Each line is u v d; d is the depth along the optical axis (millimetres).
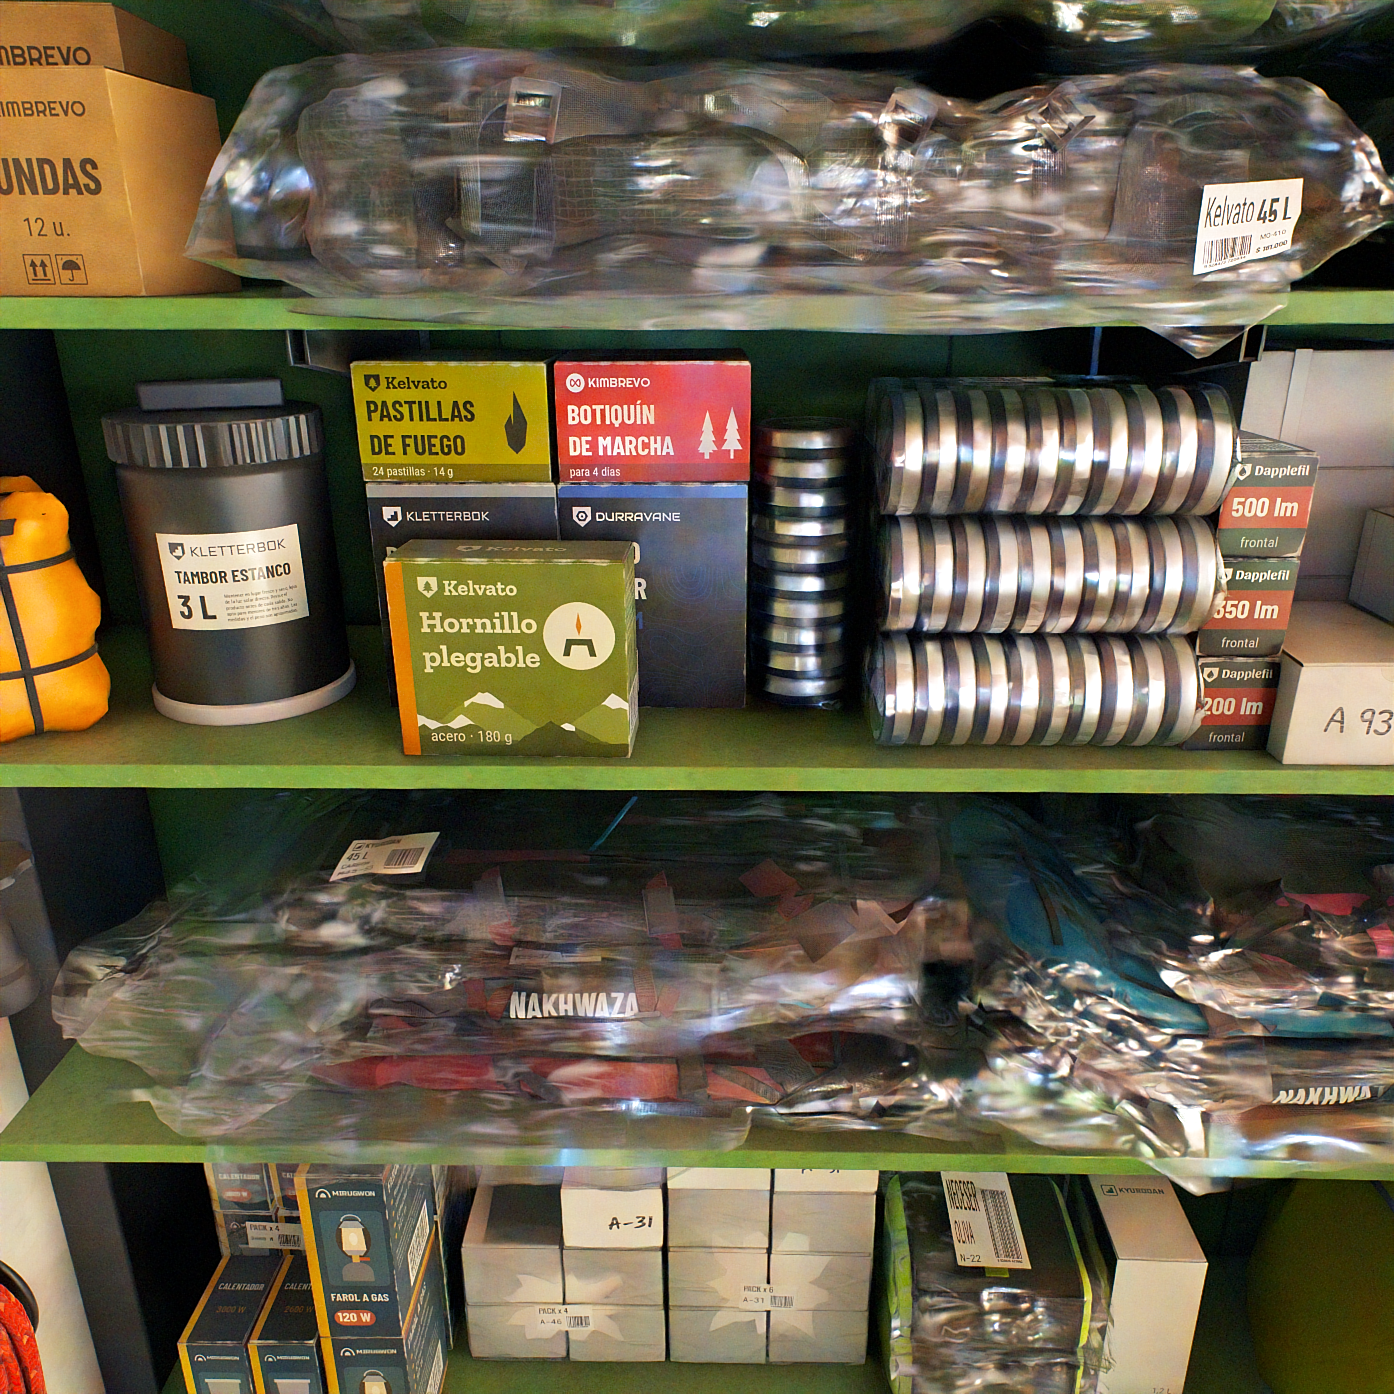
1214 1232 1350
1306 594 908
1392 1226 1115
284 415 809
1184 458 700
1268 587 756
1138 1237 1131
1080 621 751
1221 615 764
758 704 885
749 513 1052
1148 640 773
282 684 854
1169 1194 1183
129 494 805
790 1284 1170
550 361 812
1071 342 991
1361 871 883
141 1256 1178
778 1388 1186
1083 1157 889
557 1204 1214
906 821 898
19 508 777
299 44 922
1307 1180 1201
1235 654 773
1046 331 988
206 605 817
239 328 678
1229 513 740
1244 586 756
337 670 896
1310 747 770
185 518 795
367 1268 1005
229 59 927
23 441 973
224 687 840
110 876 1112
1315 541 893
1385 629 817
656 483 817
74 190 664
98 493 1060
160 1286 1218
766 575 850
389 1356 1045
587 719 781
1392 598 829
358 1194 975
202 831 1187
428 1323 1128
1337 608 868
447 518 828
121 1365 1207
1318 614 854
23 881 995
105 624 1101
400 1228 1023
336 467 1045
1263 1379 1194
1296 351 841
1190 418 700
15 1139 914
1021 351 994
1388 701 757
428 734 791
